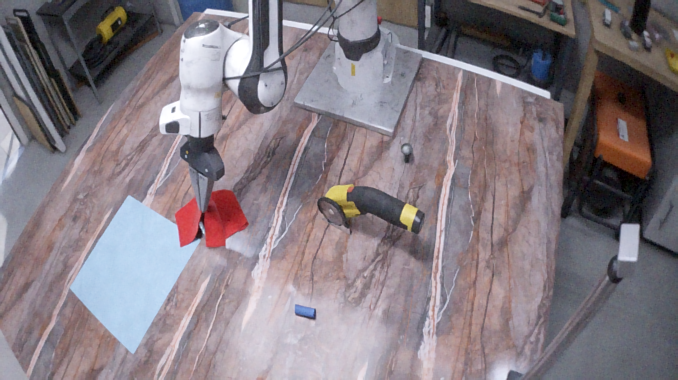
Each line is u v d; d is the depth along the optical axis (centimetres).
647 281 135.2
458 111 105.0
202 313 83.8
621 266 29.1
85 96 310.8
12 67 214.6
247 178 104.0
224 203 99.1
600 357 125.8
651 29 106.4
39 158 275.7
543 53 152.9
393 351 72.3
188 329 81.9
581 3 151.0
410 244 85.1
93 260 96.4
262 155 107.7
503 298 73.0
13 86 256.1
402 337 73.6
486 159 94.0
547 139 93.6
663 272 133.2
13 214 244.2
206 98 74.7
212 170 81.2
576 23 159.1
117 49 303.1
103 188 111.5
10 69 216.3
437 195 91.0
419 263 82.1
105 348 81.0
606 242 156.3
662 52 102.3
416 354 70.9
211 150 82.0
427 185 93.1
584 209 170.9
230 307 83.8
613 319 133.0
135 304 87.1
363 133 106.1
